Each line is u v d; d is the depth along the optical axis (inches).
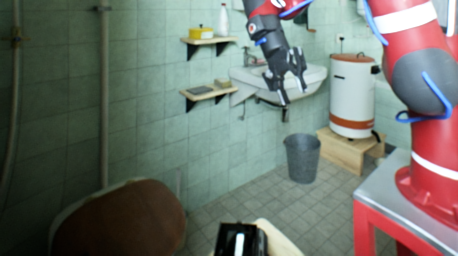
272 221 67.90
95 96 55.67
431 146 27.62
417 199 27.75
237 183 79.48
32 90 49.62
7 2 47.21
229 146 77.13
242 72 70.46
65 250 40.80
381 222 27.33
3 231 50.01
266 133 85.95
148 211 45.21
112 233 41.82
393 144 97.04
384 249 62.74
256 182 81.84
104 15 53.24
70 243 41.50
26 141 49.75
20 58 48.45
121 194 49.02
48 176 51.97
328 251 61.03
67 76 52.59
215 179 74.65
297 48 28.20
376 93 100.96
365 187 29.76
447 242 24.67
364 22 120.85
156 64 63.09
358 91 88.02
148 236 40.94
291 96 67.46
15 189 49.83
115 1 57.20
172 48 65.30
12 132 47.50
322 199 75.53
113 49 57.34
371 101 89.53
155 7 62.38
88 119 55.09
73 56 53.04
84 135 54.81
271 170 87.61
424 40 20.84
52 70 51.14
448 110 20.86
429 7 21.35
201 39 63.23
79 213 45.83
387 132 98.43
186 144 68.76
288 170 87.77
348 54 96.51
